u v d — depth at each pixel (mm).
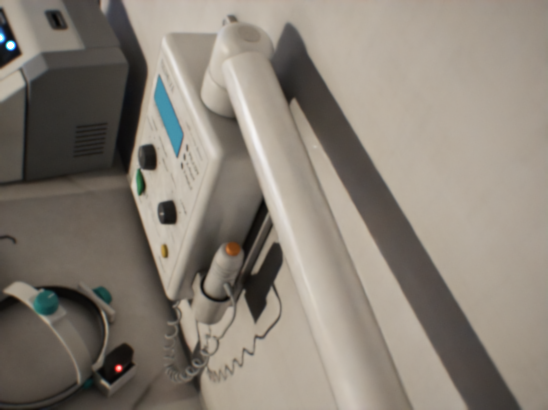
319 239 515
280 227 540
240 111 614
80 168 1246
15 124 1099
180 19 958
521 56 427
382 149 567
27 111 1087
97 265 1144
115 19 1260
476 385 496
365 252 606
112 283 1130
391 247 571
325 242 514
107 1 1297
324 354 477
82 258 1145
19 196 1188
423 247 533
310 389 727
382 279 587
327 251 509
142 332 1089
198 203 716
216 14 844
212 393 1004
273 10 711
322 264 503
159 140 806
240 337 885
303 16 658
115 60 1094
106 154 1249
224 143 671
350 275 501
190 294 850
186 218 750
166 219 774
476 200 476
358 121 594
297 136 586
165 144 788
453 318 511
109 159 1263
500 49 442
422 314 543
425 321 541
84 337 1055
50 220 1175
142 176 886
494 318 472
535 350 442
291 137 580
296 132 590
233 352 913
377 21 555
